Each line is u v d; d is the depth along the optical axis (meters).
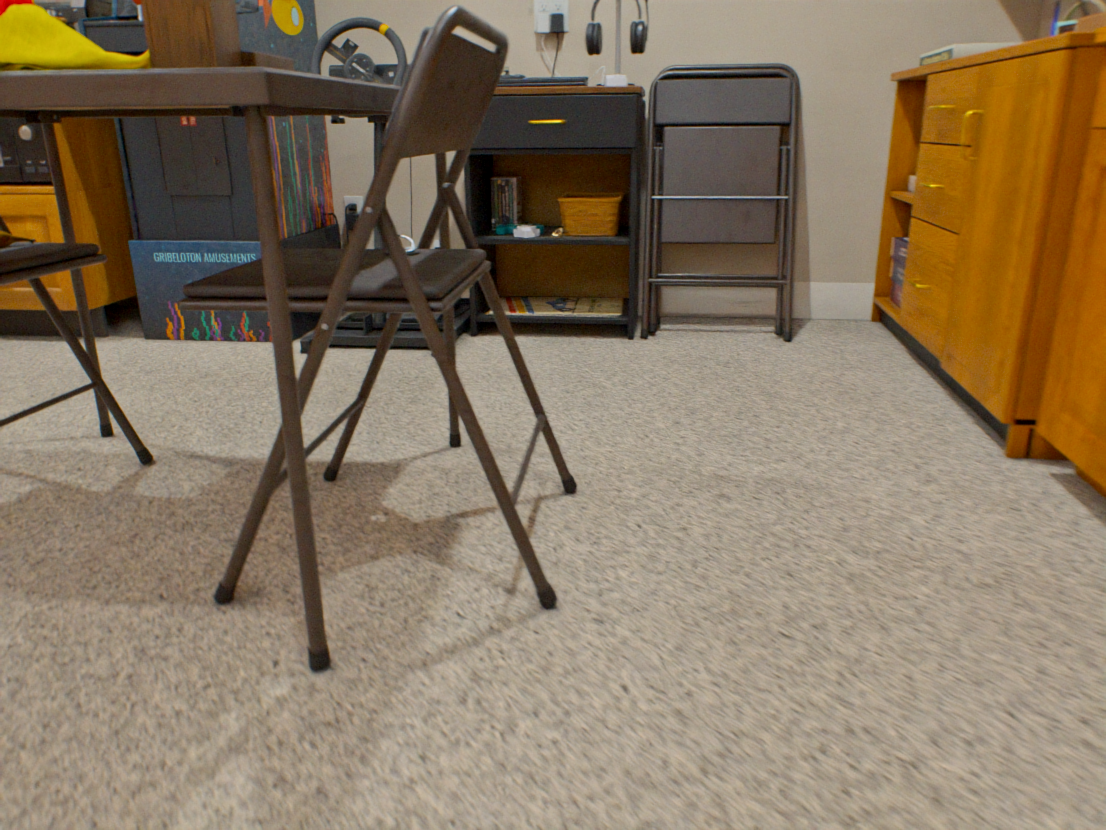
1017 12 2.638
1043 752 0.934
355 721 0.993
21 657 1.120
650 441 1.858
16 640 1.157
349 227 3.083
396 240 1.070
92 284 2.745
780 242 2.713
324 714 1.006
